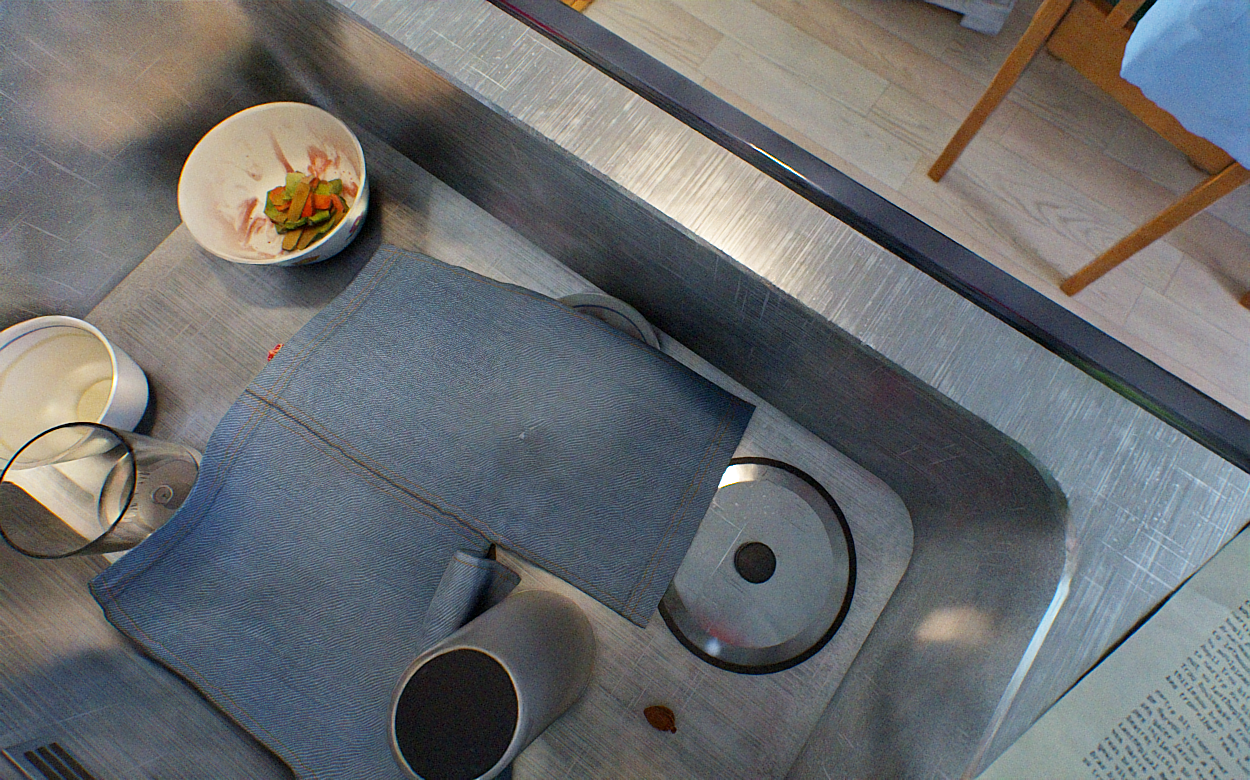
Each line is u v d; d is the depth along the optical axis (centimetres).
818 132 132.0
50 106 41.0
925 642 37.6
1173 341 121.6
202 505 43.0
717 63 136.0
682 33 137.8
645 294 46.7
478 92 35.0
